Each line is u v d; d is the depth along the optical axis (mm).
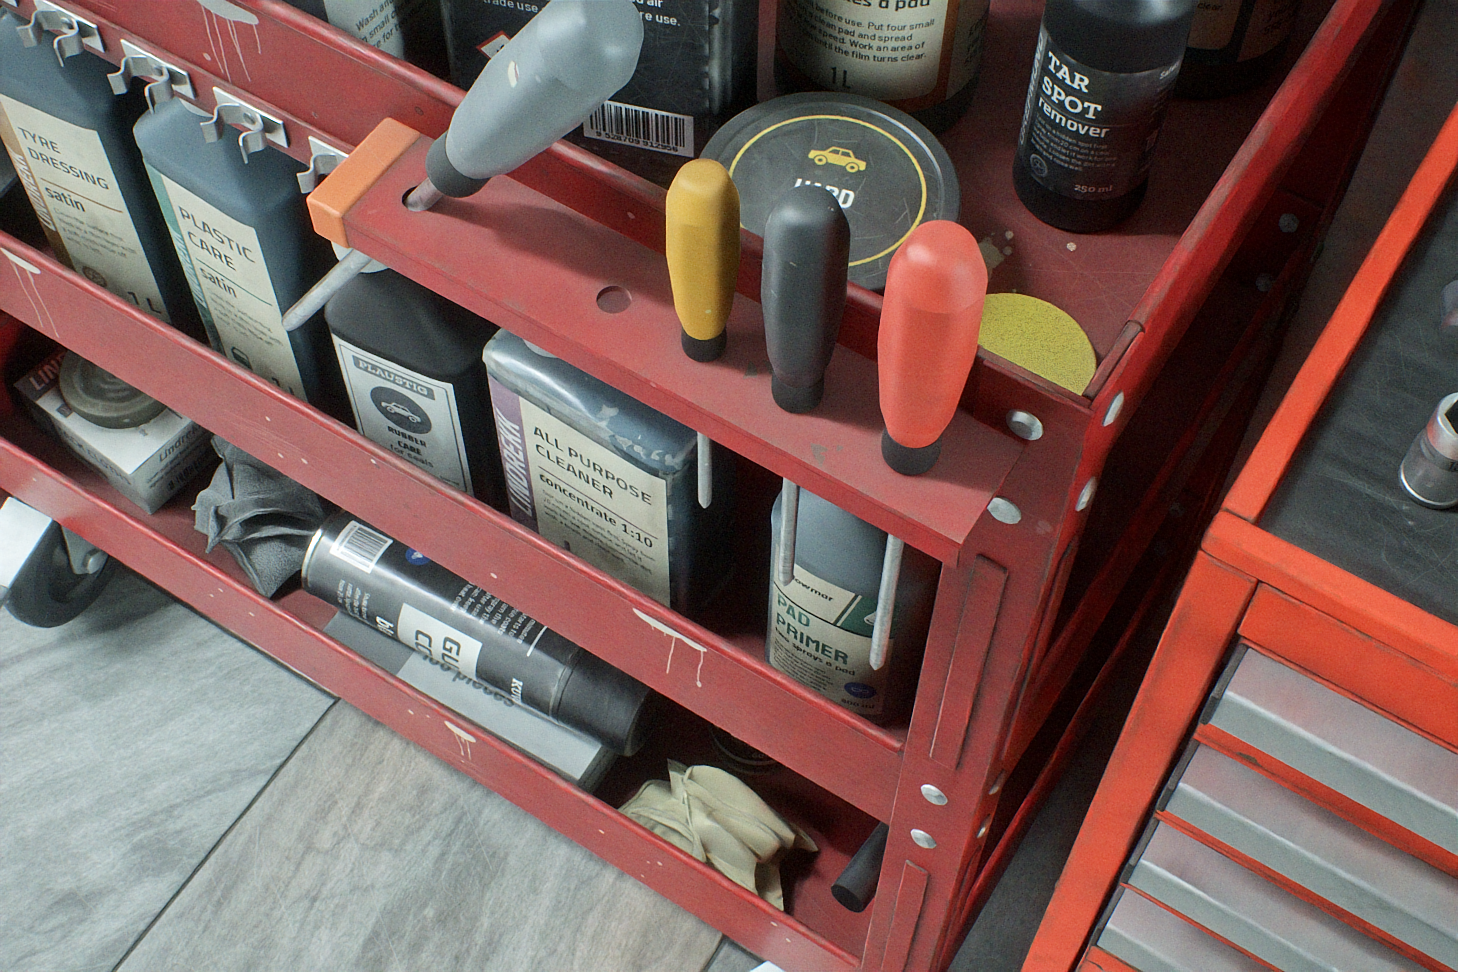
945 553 603
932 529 597
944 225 526
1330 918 758
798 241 543
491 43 694
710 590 964
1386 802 633
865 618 847
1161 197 739
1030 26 788
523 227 660
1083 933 908
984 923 1349
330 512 1316
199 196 893
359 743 1419
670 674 926
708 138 708
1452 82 947
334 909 1351
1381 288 670
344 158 721
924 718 801
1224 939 831
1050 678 865
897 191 674
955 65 722
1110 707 1439
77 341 1045
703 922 1347
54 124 926
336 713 1432
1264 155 667
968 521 598
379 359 914
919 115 736
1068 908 896
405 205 669
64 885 1359
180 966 1328
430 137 682
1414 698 620
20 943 1336
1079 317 707
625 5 534
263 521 1293
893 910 987
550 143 577
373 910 1351
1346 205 1044
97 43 763
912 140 686
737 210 570
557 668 1158
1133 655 1463
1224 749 713
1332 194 958
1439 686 608
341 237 671
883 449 605
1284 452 633
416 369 906
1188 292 662
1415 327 674
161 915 1350
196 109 857
